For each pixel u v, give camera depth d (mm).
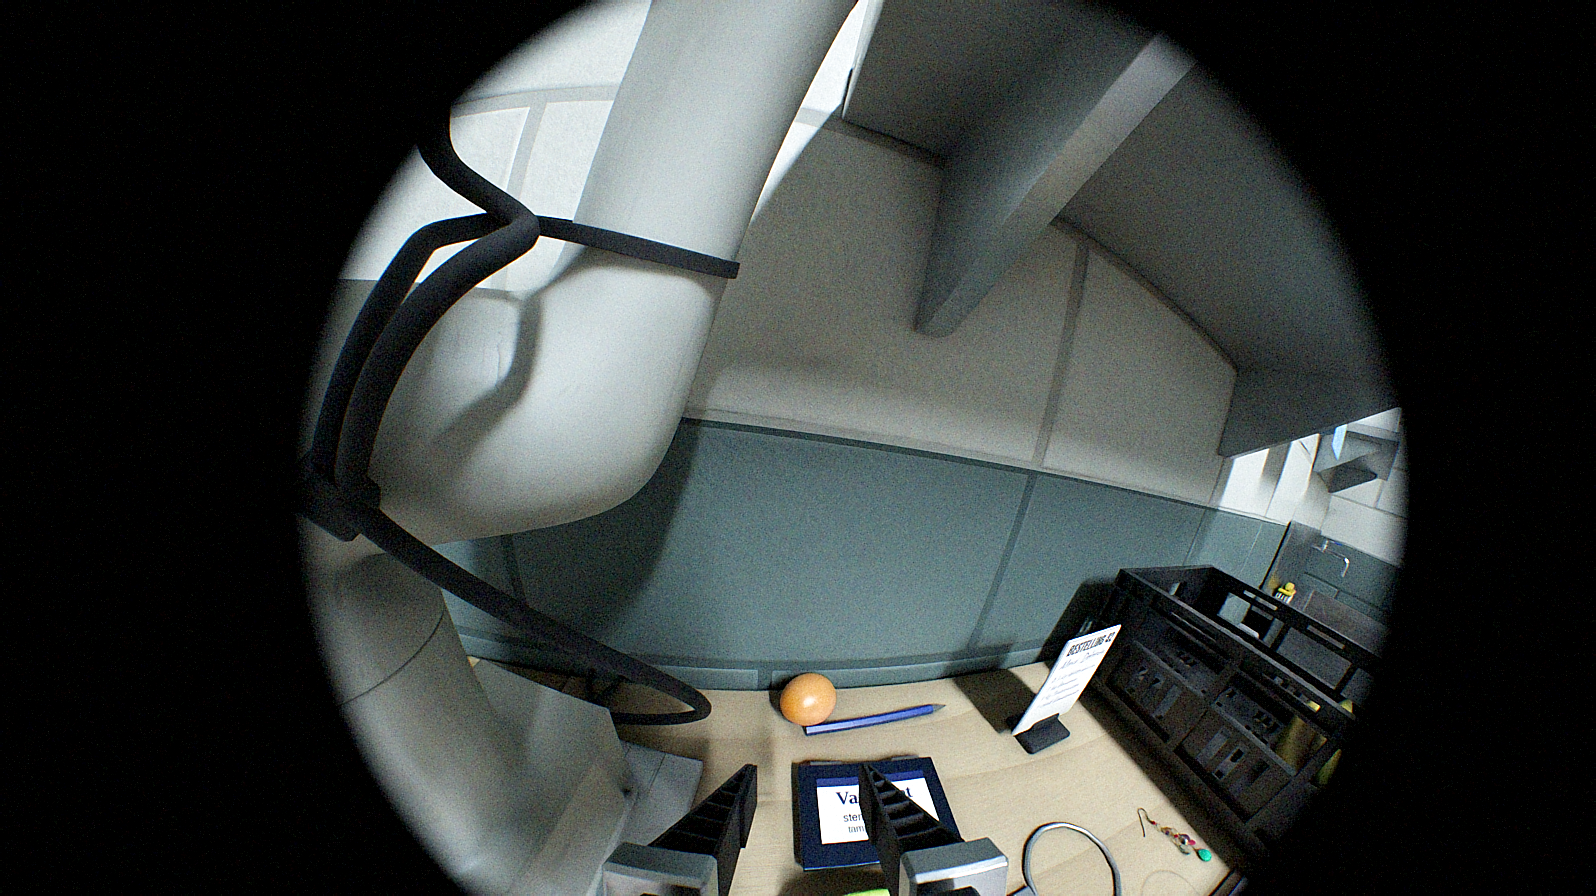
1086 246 224
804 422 224
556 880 72
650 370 75
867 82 122
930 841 72
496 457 58
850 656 300
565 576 213
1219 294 204
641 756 180
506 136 106
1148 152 111
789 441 224
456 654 74
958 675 350
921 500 263
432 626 64
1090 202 175
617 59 107
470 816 58
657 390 80
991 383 244
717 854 59
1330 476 741
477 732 73
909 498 260
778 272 187
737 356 199
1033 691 320
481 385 52
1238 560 525
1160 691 241
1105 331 252
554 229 51
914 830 79
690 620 250
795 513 242
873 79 119
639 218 54
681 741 210
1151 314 259
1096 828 166
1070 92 72
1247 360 289
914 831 79
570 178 133
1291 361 229
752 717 248
